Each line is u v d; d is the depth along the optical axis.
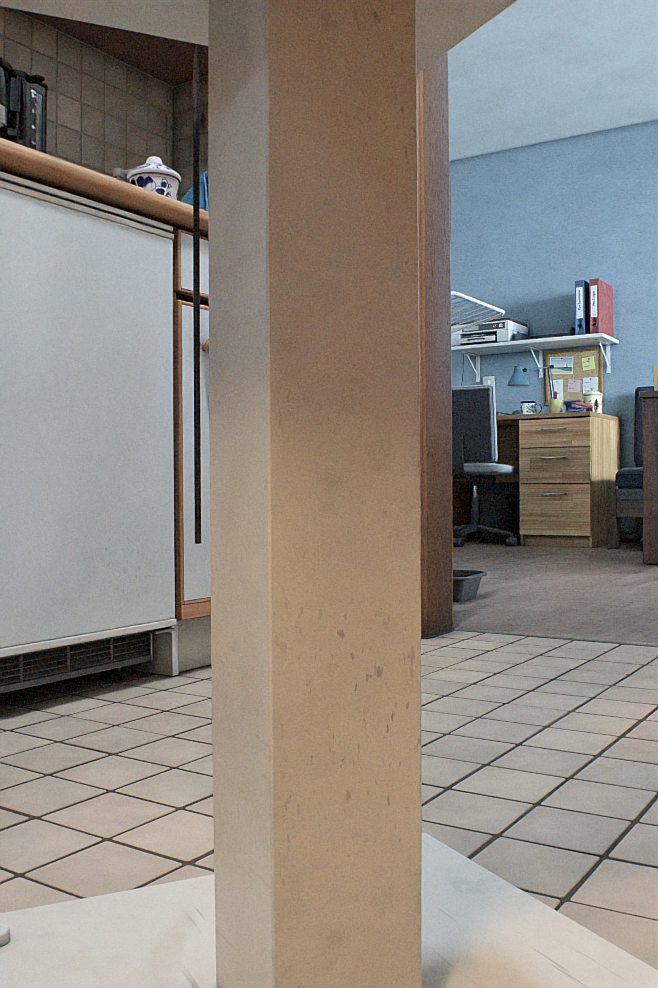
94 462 1.515
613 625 2.278
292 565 0.529
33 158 1.387
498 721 1.363
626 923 0.721
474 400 5.150
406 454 0.562
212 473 0.605
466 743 1.248
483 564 4.079
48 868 0.837
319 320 0.536
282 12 0.524
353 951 0.548
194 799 1.029
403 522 0.561
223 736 0.593
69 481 1.471
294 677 0.530
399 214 0.559
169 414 1.663
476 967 0.635
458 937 0.679
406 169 0.561
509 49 4.521
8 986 0.609
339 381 0.542
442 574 2.171
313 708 0.535
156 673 1.722
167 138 2.497
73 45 2.217
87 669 1.578
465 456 5.209
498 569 3.830
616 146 5.531
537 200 5.808
